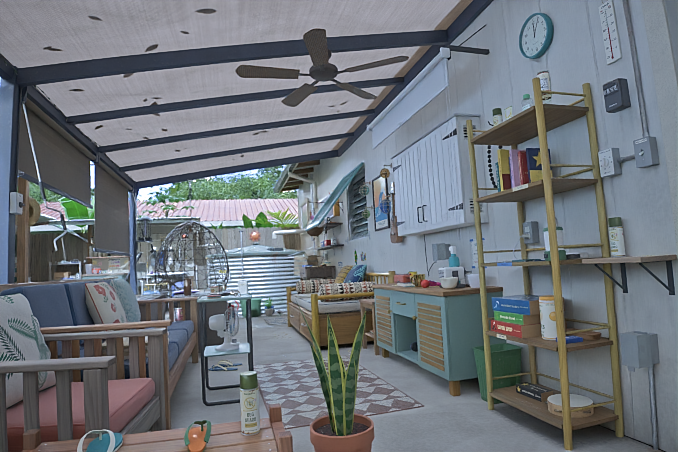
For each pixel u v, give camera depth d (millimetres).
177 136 4158
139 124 3643
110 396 1553
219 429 1238
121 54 2509
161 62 2576
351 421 1519
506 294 2609
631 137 1738
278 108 4027
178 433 1215
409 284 3218
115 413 1396
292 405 2502
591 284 1970
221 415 2386
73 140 3341
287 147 5573
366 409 2369
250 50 2729
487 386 2262
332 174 6898
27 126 2468
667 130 1568
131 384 1718
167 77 2903
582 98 1964
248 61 2960
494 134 2228
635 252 1738
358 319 4270
